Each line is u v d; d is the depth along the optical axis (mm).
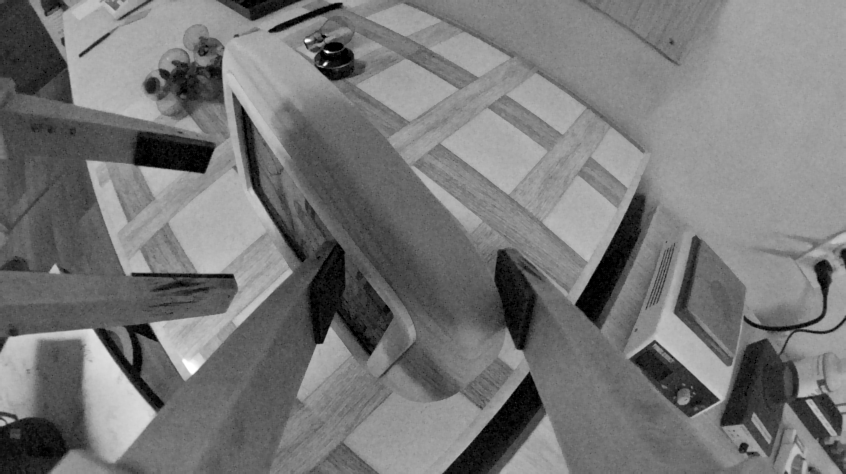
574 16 370
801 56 171
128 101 370
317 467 215
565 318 63
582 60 411
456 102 398
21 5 1055
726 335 277
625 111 414
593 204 352
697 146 354
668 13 265
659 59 323
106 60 423
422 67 425
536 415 325
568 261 317
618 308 366
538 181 356
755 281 369
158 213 294
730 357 272
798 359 335
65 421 240
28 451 171
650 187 458
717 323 283
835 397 278
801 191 246
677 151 385
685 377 281
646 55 334
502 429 405
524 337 79
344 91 390
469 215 328
